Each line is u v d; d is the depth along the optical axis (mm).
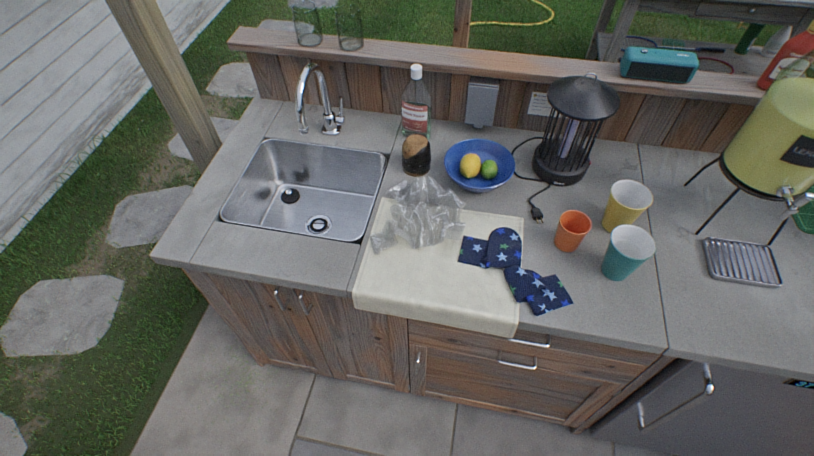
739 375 1002
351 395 1783
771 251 1057
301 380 1822
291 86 1408
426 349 1318
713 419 1233
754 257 1064
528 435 1683
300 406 1760
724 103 1161
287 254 1094
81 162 2586
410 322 1195
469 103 1261
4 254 2169
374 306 1046
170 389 1809
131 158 2612
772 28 3347
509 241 1099
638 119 1249
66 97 2448
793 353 924
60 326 1985
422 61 1190
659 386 1140
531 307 986
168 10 3095
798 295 1005
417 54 1210
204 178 1255
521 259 1057
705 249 1070
